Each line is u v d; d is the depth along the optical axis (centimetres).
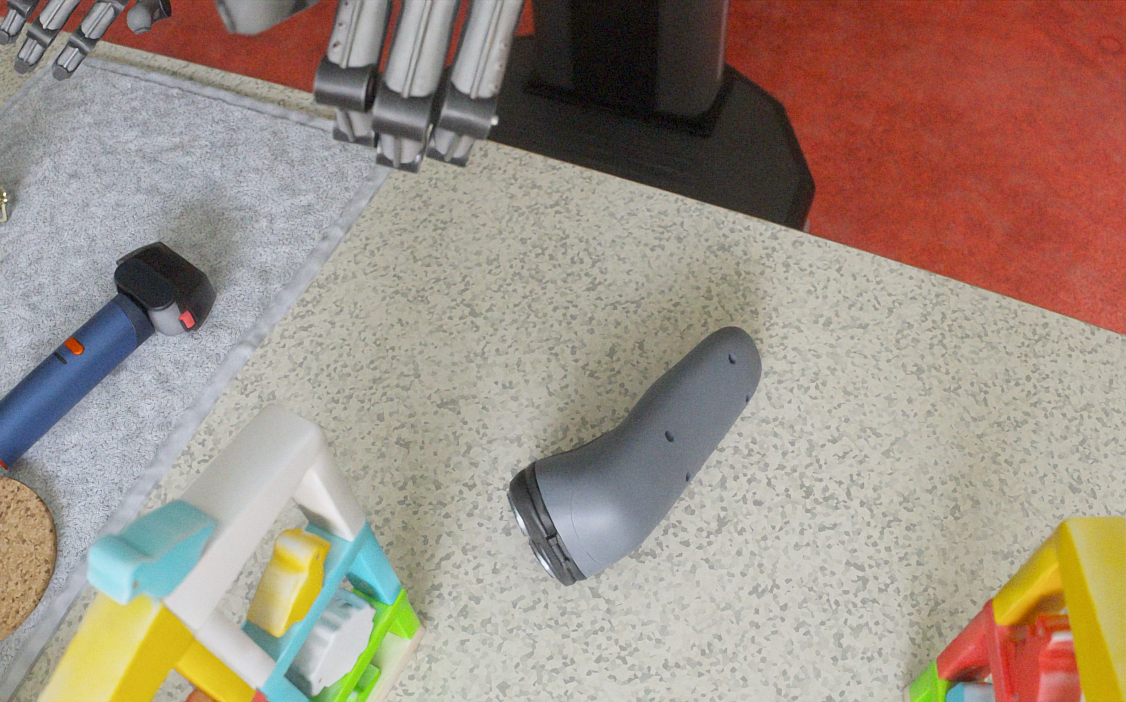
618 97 133.3
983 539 46.0
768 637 43.6
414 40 28.2
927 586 44.7
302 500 32.9
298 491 32.3
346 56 28.1
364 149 62.0
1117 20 188.0
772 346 52.9
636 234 57.7
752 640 43.6
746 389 48.5
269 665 31.2
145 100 65.9
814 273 55.7
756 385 49.4
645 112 133.3
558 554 41.7
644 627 44.1
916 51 181.2
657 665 43.1
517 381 52.0
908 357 52.2
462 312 54.7
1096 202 158.0
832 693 42.0
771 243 57.0
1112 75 177.5
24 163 62.8
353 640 37.3
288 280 55.9
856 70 178.0
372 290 55.8
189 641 26.4
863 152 165.3
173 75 67.9
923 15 187.9
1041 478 47.7
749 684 42.4
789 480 48.2
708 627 44.0
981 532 46.2
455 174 60.9
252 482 27.7
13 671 42.5
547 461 43.3
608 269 56.2
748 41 183.2
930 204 158.1
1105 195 158.9
